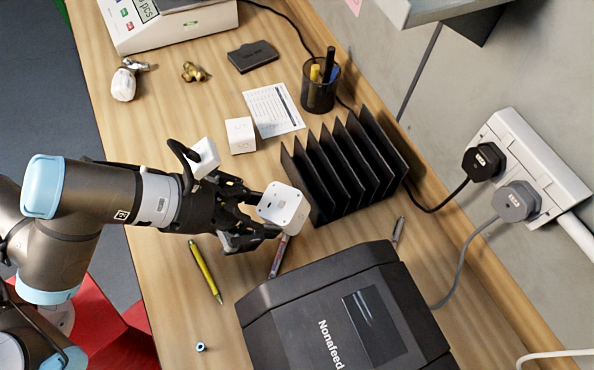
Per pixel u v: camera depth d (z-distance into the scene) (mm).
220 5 903
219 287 642
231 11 931
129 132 789
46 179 336
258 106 853
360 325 459
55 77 2004
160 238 678
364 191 663
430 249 712
